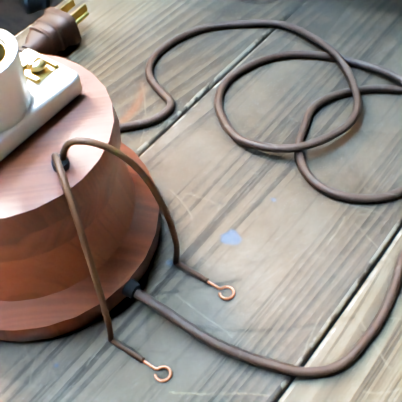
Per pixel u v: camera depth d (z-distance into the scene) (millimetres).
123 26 519
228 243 394
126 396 340
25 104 319
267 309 368
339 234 395
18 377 348
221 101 458
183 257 390
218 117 450
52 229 320
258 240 395
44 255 335
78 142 307
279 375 344
